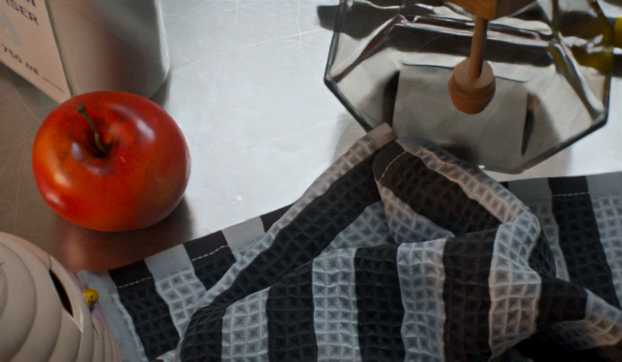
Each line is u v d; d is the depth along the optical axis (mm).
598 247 572
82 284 550
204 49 635
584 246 572
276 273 555
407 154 558
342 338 508
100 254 577
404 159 556
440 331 501
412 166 552
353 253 514
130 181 538
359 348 510
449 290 496
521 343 524
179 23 643
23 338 445
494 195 524
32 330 449
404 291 505
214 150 605
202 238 577
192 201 591
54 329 456
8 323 441
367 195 566
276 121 613
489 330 492
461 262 492
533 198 585
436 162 549
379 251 508
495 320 490
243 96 620
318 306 513
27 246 478
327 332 507
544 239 510
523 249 498
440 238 538
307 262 522
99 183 538
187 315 557
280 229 559
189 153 564
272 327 507
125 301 557
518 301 487
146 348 547
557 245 573
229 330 511
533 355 521
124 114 548
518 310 488
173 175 549
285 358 502
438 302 500
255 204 590
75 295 481
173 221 585
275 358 502
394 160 558
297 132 610
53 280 518
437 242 499
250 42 637
